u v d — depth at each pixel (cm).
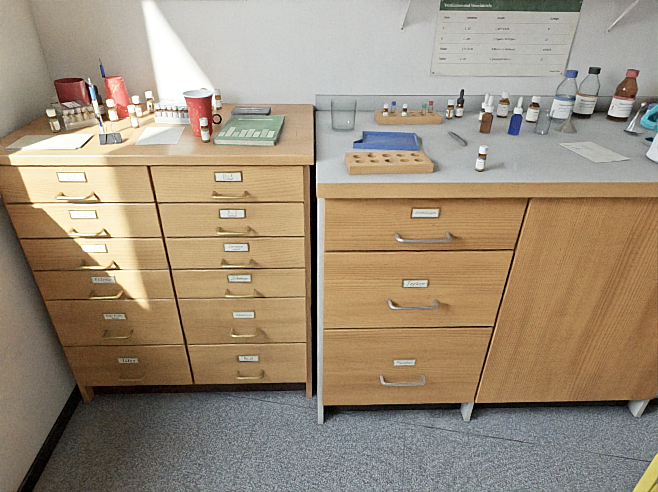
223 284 133.0
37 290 138.3
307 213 123.6
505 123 143.5
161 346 145.1
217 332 142.8
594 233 115.0
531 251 117.3
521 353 136.8
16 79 129.2
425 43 144.8
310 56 145.7
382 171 106.9
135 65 145.3
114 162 111.0
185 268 129.7
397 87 151.7
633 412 158.7
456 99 152.7
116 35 140.5
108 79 130.6
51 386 145.3
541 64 149.0
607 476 139.5
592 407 161.4
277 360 150.2
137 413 156.8
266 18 139.5
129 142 117.9
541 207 110.5
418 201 108.6
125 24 139.0
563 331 132.6
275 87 150.4
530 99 153.6
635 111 157.1
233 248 126.3
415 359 136.4
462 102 145.2
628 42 146.8
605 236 115.6
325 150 120.5
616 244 117.0
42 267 127.7
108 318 137.9
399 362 136.8
